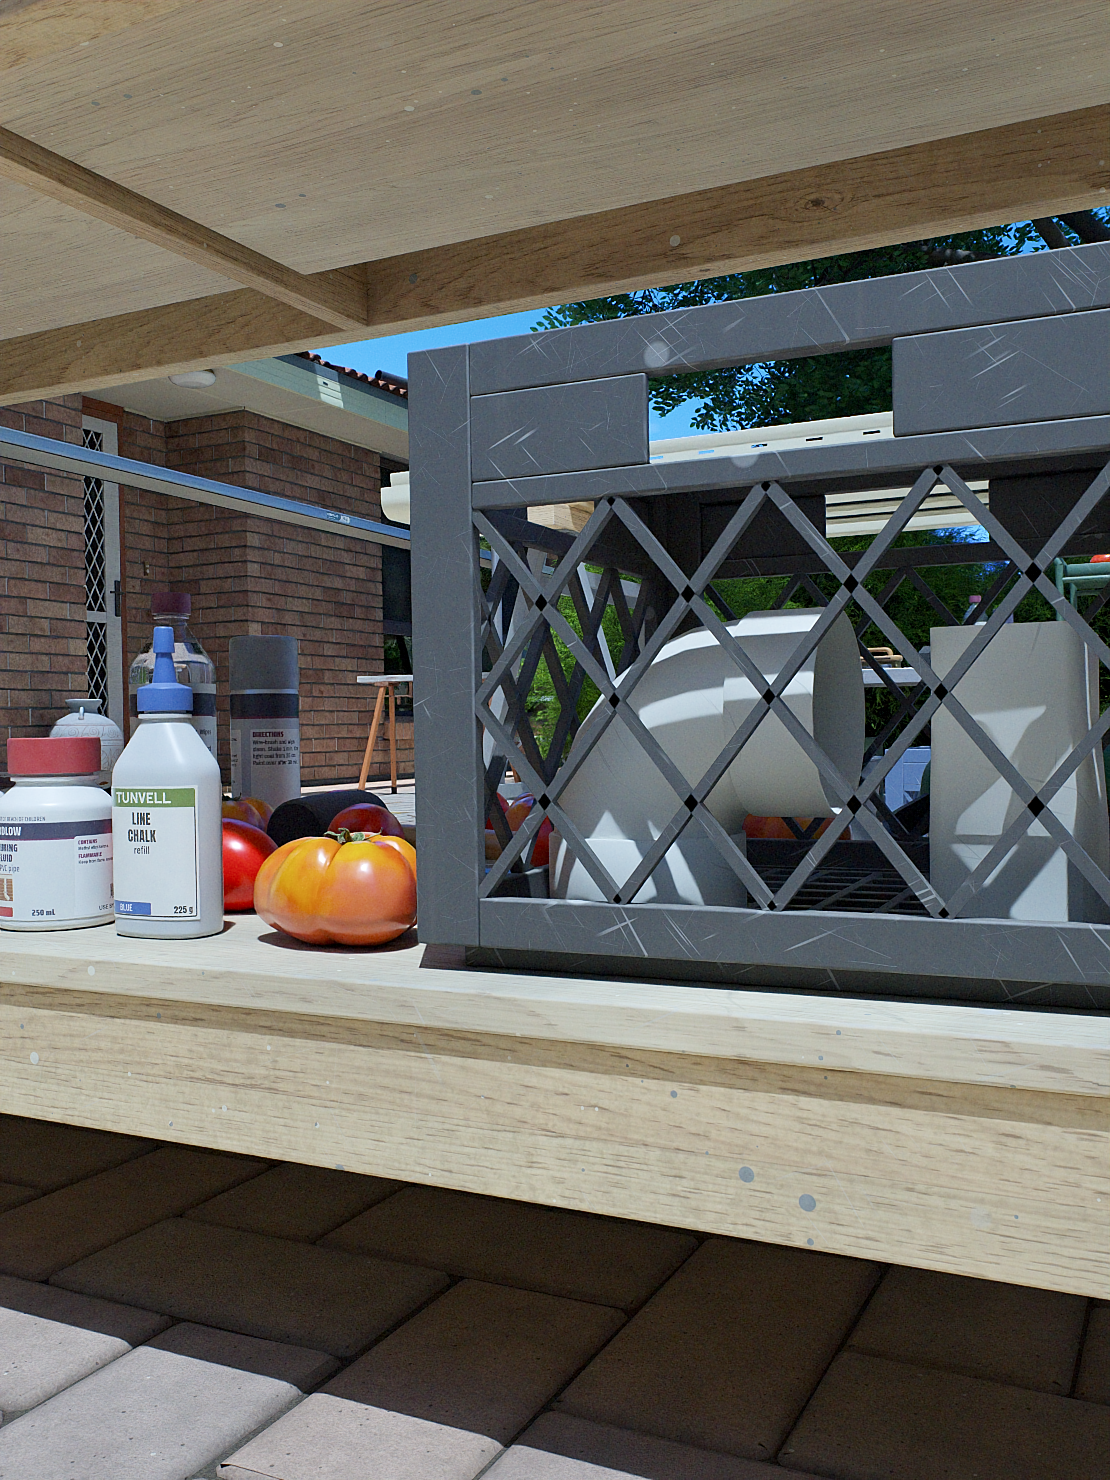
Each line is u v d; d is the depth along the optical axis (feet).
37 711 20.081
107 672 23.983
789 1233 1.600
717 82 2.623
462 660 1.892
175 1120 2.048
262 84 2.601
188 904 2.249
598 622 2.524
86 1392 2.131
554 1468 1.886
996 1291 2.449
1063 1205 1.456
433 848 1.918
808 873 1.687
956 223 3.292
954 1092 1.507
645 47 2.484
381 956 2.056
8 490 19.627
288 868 2.125
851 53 2.519
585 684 17.324
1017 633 1.673
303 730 25.988
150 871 2.258
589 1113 1.720
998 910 1.746
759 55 2.521
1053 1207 1.461
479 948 1.948
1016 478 2.573
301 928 2.107
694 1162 1.654
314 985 1.900
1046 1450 1.911
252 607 24.634
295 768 4.028
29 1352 2.269
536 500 1.838
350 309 3.976
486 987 1.794
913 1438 1.946
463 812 1.895
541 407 1.831
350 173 3.022
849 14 2.380
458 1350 2.252
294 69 2.544
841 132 2.854
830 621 1.669
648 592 2.778
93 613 23.684
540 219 3.314
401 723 28.916
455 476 1.891
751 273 24.400
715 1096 1.640
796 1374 2.145
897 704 19.315
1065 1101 1.453
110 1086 2.109
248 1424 2.031
